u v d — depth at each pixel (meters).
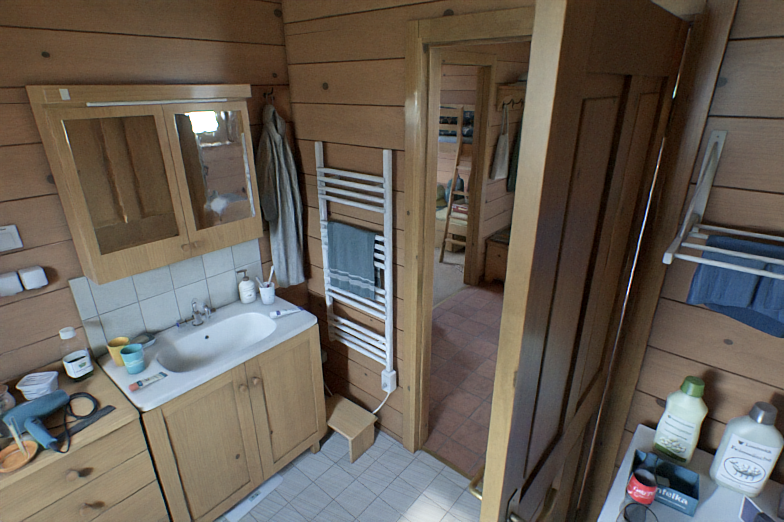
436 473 2.204
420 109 1.632
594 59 0.602
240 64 1.889
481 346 3.267
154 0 1.582
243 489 1.924
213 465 1.772
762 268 0.945
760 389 1.191
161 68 1.655
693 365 1.285
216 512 1.837
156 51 1.628
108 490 1.447
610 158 0.836
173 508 1.665
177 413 1.584
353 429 2.222
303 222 2.363
